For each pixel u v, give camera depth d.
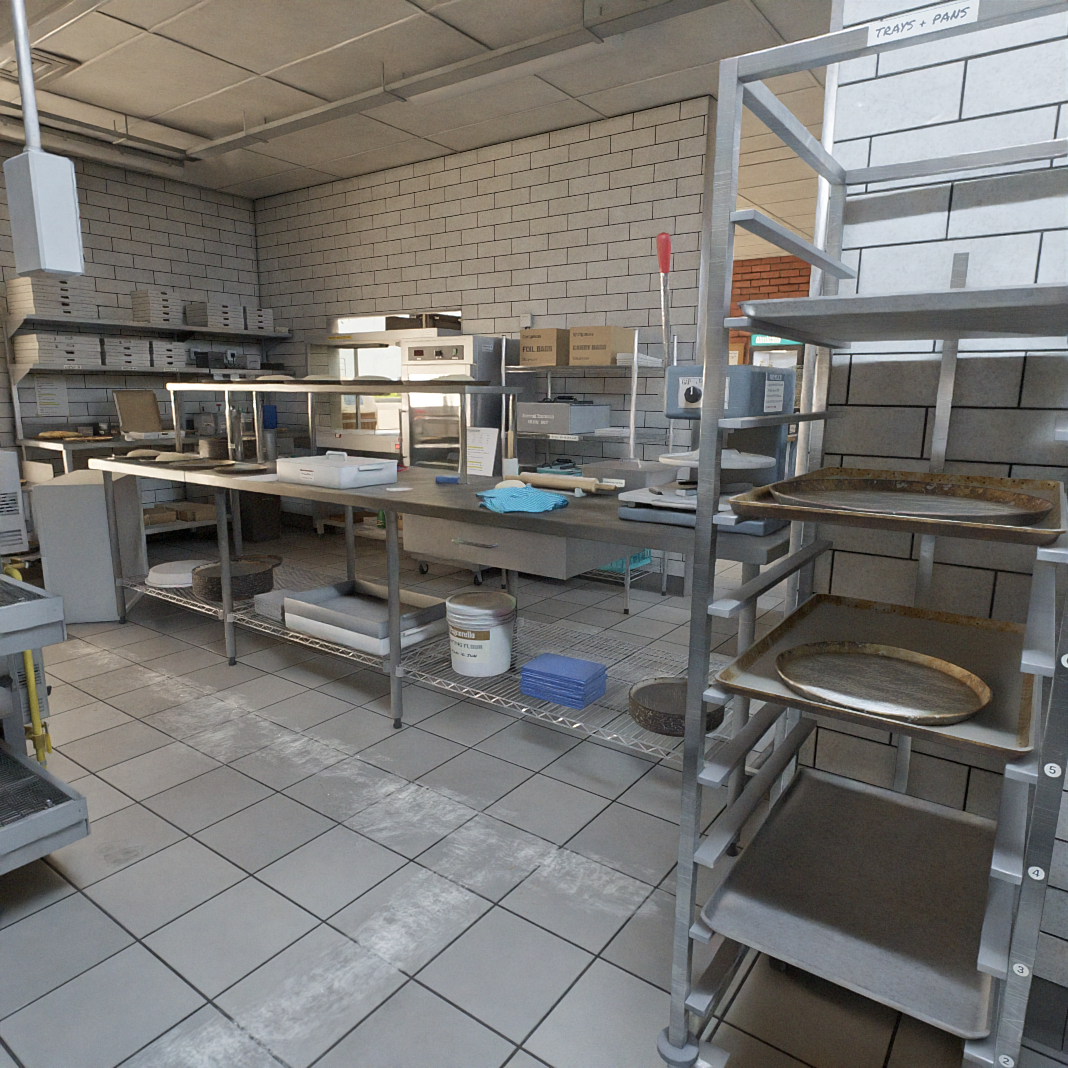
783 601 4.635
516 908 1.875
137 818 2.249
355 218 5.893
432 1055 1.460
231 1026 1.522
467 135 4.868
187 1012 1.555
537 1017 1.550
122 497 4.357
